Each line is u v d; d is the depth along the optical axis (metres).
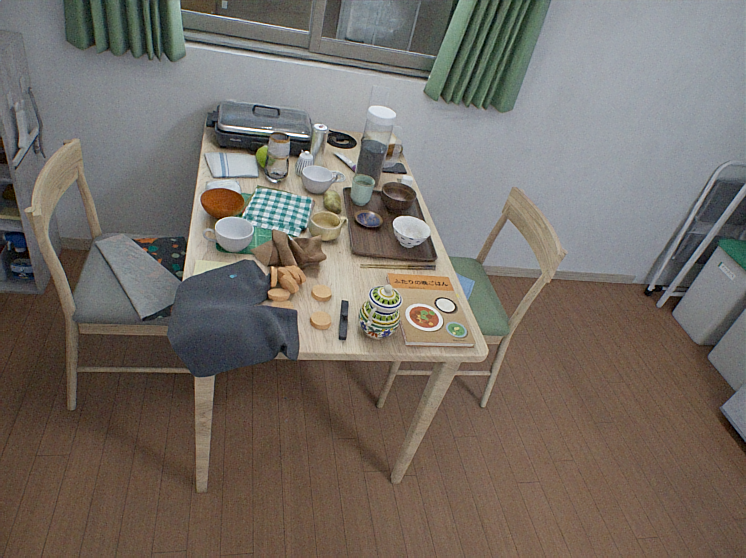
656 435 2.218
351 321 1.331
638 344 2.658
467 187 2.464
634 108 2.334
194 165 2.177
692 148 2.525
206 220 1.520
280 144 1.660
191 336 1.156
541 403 2.219
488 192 2.501
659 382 2.474
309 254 1.432
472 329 1.403
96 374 1.881
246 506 1.639
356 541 1.628
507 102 2.129
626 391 2.382
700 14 2.106
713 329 2.684
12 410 1.716
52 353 1.909
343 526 1.654
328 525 1.647
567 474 1.977
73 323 1.528
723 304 2.608
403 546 1.646
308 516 1.655
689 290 2.806
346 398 2.029
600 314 2.783
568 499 1.896
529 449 2.027
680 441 2.221
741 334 2.511
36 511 1.504
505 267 2.825
